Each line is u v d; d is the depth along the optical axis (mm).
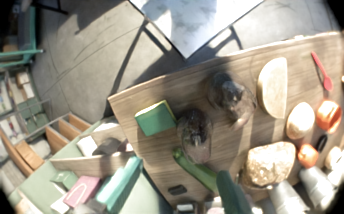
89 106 1375
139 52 1104
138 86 275
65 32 1096
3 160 711
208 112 274
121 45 1098
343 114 198
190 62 1080
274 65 196
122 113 303
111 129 843
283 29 818
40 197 407
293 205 197
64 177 499
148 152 333
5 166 710
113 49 1119
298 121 217
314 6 579
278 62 192
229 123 276
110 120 1249
